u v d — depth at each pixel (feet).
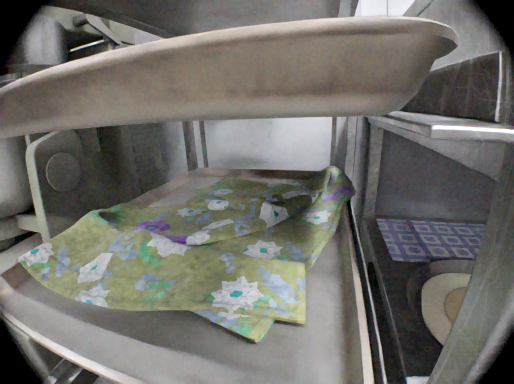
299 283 0.824
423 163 2.574
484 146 0.588
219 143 3.091
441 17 0.789
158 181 2.989
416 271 1.697
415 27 0.177
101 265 0.955
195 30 1.774
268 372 0.585
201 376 0.577
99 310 0.785
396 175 2.688
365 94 0.230
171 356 0.630
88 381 1.741
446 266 1.764
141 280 0.885
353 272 0.824
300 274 0.843
